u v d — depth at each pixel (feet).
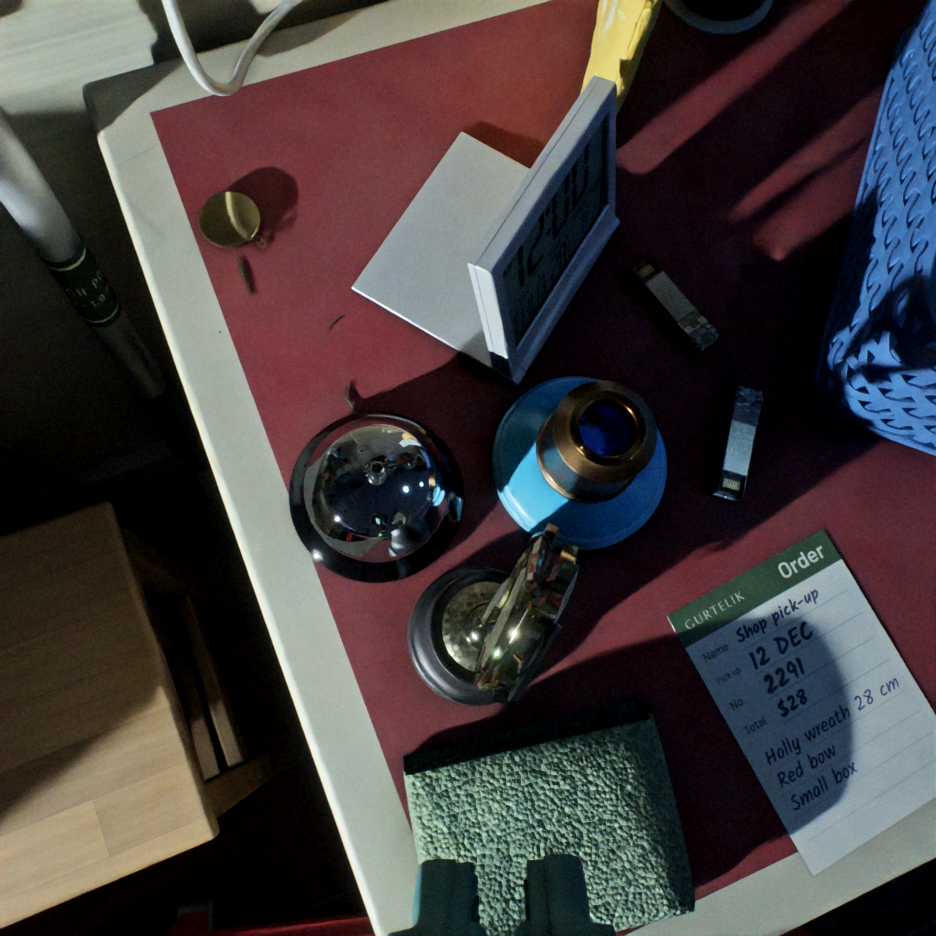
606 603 1.446
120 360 2.110
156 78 1.594
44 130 1.753
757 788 1.399
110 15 1.559
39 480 3.451
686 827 1.375
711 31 1.722
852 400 1.482
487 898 1.260
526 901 0.539
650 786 1.315
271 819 3.577
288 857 3.550
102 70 1.668
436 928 0.500
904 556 1.512
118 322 1.974
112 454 3.493
